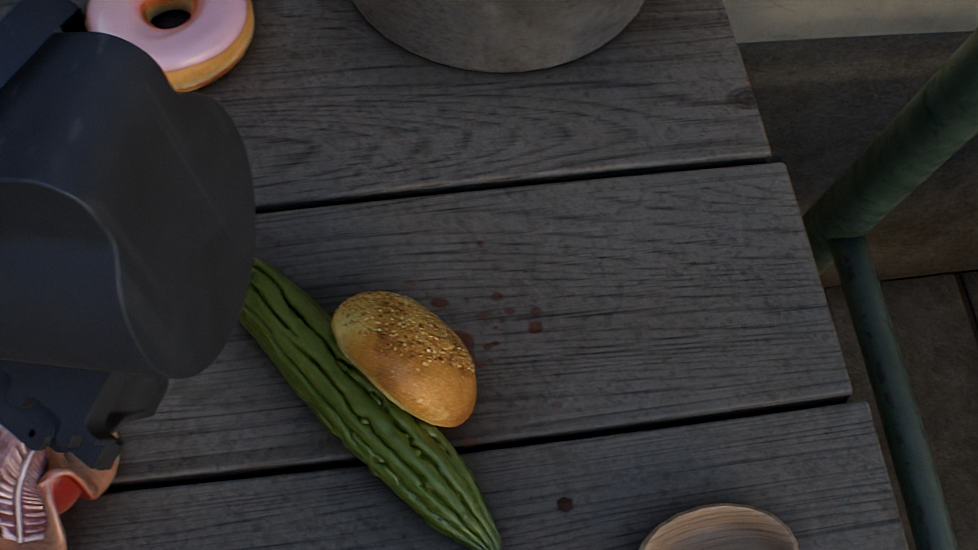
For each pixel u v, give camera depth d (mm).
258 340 671
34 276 258
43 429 383
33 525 610
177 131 269
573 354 697
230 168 292
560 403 684
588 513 657
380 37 784
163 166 265
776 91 1250
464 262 718
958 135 835
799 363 704
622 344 702
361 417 635
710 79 787
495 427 675
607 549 649
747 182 755
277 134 747
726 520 648
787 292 724
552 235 730
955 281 1619
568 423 679
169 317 272
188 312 279
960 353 1570
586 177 756
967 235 1549
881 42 1208
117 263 252
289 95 761
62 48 255
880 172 926
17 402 380
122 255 254
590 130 763
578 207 739
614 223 736
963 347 1575
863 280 1023
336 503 650
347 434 637
